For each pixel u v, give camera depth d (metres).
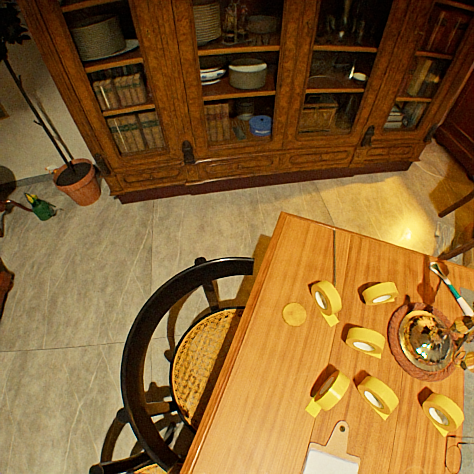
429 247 1.508
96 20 1.023
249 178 1.729
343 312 0.542
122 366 0.475
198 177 1.617
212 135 1.487
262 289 0.578
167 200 1.756
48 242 1.573
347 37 1.209
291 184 1.826
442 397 0.383
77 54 0.926
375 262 0.610
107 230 1.619
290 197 1.754
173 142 1.406
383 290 0.493
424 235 1.561
